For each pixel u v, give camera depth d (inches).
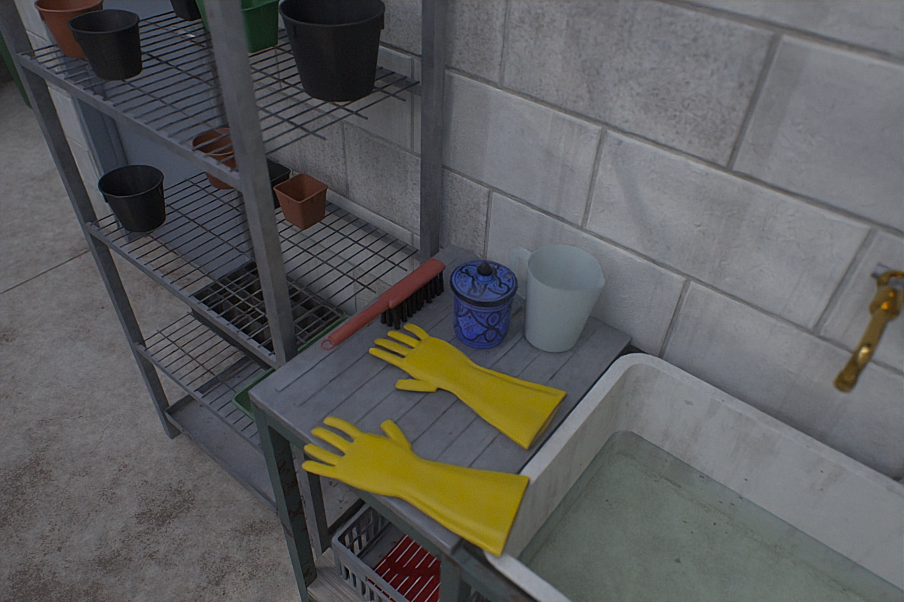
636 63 37.45
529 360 44.29
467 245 54.48
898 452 39.50
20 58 47.65
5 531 69.48
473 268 43.68
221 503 72.83
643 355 45.06
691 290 42.91
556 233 47.72
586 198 44.56
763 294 39.83
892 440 39.36
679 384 43.75
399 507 35.98
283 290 41.84
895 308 31.69
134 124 41.34
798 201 35.77
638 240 43.57
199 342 90.63
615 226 44.17
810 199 35.41
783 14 31.64
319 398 41.33
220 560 68.06
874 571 40.90
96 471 75.18
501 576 33.86
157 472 75.39
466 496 35.82
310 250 71.01
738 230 38.74
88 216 57.74
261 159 35.63
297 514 50.90
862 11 29.62
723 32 33.72
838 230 35.14
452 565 35.20
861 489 38.93
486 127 46.81
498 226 51.08
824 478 40.14
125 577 66.38
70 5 47.84
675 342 45.92
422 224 52.99
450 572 35.86
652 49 36.47
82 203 56.78
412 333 45.89
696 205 39.63
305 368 43.00
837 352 38.72
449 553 34.67
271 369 62.86
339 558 55.49
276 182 58.08
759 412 41.76
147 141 91.15
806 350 39.91
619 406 46.46
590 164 42.86
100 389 83.94
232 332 48.84
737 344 42.80
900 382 37.25
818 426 42.09
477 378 42.06
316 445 38.83
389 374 43.02
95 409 81.59
